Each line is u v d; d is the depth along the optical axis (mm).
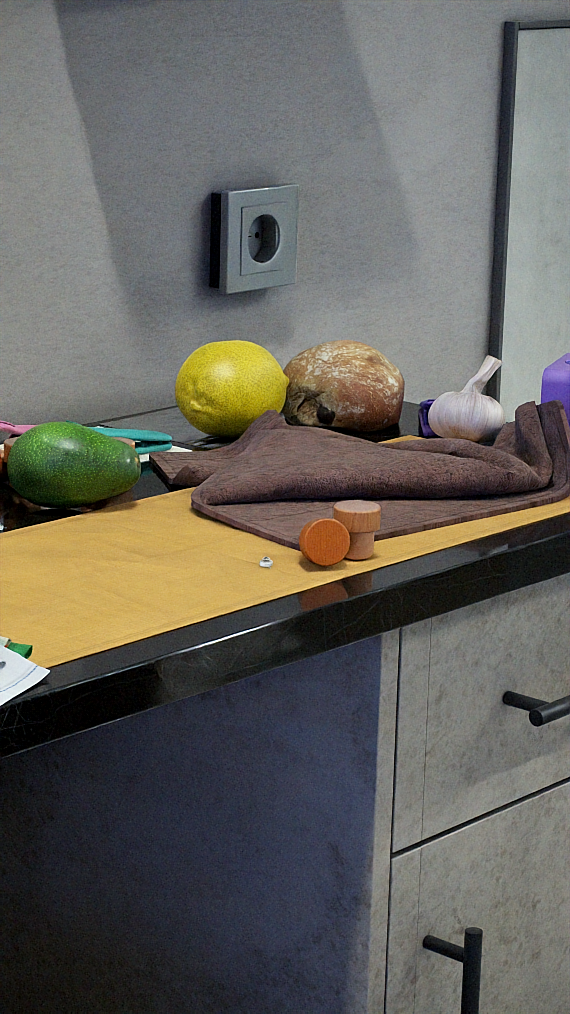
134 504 1671
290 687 1599
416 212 2198
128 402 1966
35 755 1779
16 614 1422
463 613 1601
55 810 1775
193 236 1987
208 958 1694
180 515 1646
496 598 1626
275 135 2038
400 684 1564
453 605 1556
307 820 1609
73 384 1916
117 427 1901
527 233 2313
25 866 1808
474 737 1637
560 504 1705
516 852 1702
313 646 1457
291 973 1643
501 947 1710
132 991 1753
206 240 1999
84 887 1768
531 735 1689
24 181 1838
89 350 1923
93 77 1872
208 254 2004
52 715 1301
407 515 1647
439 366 2266
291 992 1646
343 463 1683
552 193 2332
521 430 1748
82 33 1855
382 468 1680
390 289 2191
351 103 2103
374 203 2151
